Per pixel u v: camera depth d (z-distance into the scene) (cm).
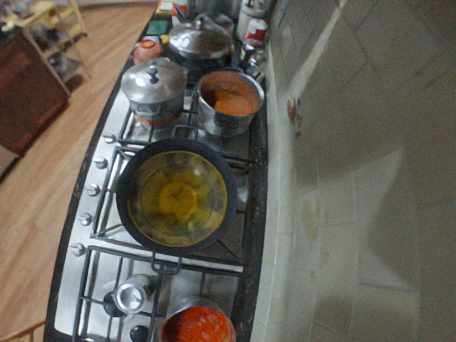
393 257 14.3
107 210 53.4
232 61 70.5
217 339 38.2
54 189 151.7
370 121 19.2
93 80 185.1
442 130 10.1
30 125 146.1
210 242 38.4
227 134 52.8
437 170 10.7
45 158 159.9
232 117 44.8
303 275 30.3
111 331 44.6
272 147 55.3
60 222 144.2
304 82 37.4
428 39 9.9
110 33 211.2
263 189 55.5
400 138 14.8
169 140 44.3
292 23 42.3
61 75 163.5
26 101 129.5
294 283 32.5
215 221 43.5
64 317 45.2
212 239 39.0
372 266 16.8
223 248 50.6
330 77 27.7
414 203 12.9
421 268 11.1
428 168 11.6
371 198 18.6
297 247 34.3
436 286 9.3
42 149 162.7
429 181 11.4
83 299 42.9
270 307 39.0
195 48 52.3
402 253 13.4
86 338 43.8
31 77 120.3
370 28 17.1
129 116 58.7
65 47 206.8
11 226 142.8
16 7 91.7
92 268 49.1
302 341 25.0
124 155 53.1
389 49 14.8
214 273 45.3
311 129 34.3
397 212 14.7
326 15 26.7
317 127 32.1
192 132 59.9
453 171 9.2
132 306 36.8
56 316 45.2
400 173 14.7
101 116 62.8
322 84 30.3
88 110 173.4
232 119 45.7
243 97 54.5
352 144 22.7
